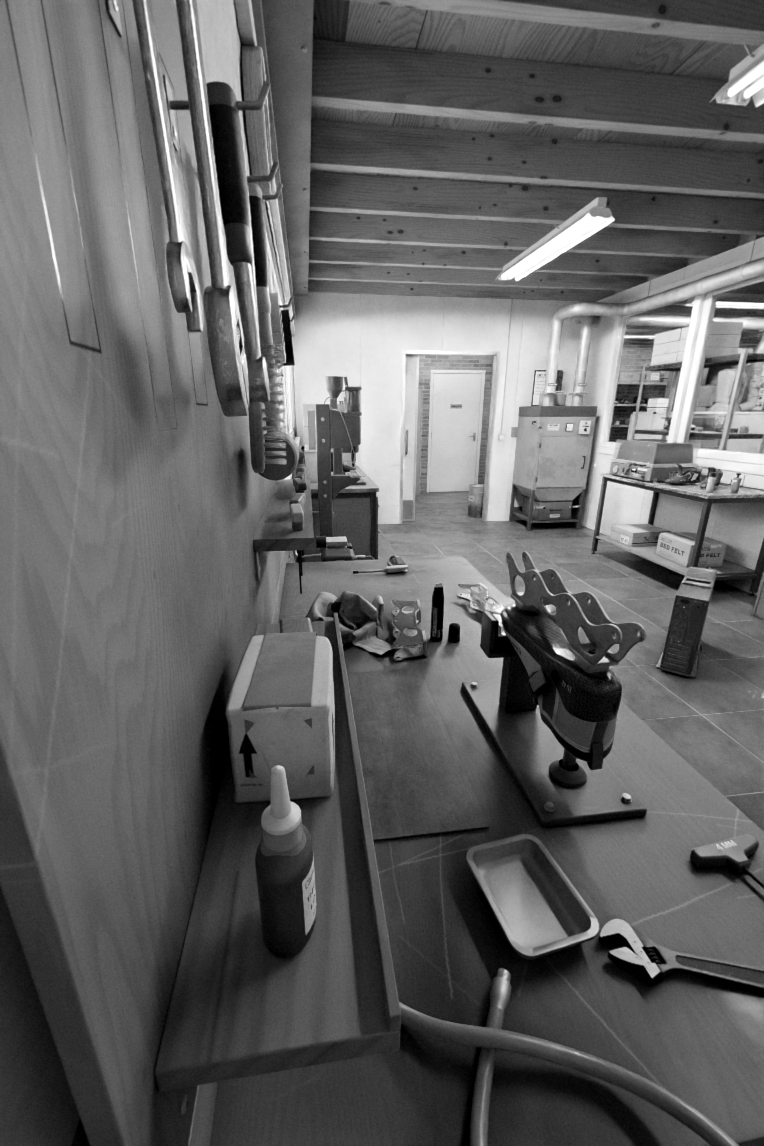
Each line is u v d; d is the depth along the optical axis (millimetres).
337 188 3212
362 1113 374
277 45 1768
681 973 468
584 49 2103
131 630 218
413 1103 380
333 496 3202
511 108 2216
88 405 184
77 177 184
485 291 5719
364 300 5608
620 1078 380
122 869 197
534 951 464
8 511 133
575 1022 430
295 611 1323
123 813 200
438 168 2749
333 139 2641
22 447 141
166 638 268
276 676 384
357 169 2731
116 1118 182
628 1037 420
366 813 347
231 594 486
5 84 140
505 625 776
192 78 231
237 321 273
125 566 214
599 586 4174
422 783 705
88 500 181
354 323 5672
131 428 229
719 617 3540
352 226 3799
